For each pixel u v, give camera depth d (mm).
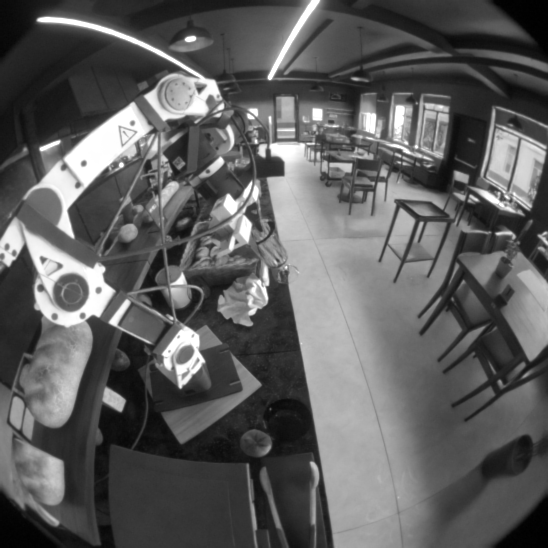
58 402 190
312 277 2018
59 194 113
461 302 1110
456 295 1163
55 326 263
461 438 783
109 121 124
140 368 451
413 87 3686
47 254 118
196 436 349
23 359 338
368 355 1394
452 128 3091
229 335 546
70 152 107
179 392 380
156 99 155
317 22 1601
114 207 3041
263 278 630
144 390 417
